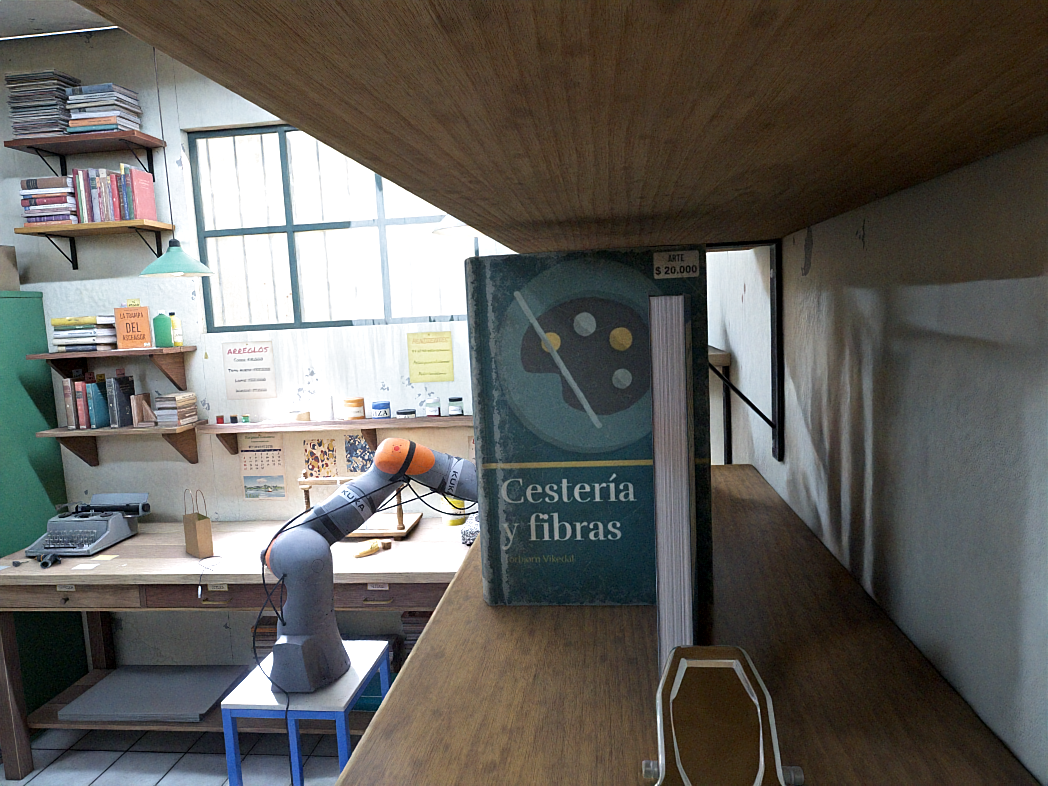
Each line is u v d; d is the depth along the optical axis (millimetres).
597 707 351
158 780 2982
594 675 381
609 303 447
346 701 2044
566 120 208
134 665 3485
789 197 394
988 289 311
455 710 355
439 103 185
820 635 413
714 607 458
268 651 3314
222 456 3458
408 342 3287
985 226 312
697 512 456
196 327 3397
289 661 2094
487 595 478
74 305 3454
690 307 413
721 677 278
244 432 3245
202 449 3466
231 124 3266
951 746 307
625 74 169
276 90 168
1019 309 288
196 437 3462
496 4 127
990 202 307
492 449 467
